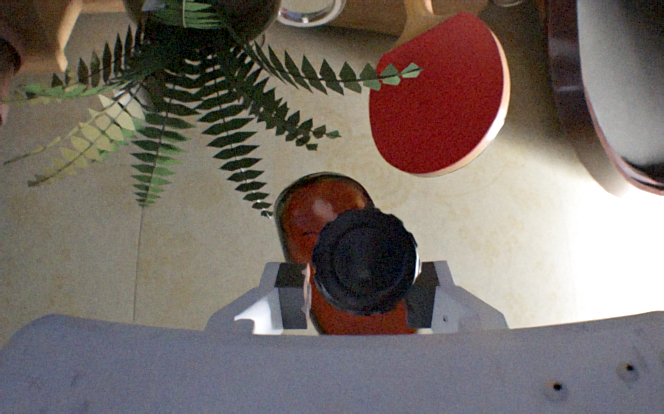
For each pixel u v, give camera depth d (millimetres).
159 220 409
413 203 486
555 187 553
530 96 602
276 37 519
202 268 405
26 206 373
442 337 96
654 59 590
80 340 92
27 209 372
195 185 431
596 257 534
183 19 197
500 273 485
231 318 115
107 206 399
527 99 597
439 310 130
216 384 83
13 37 302
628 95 547
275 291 130
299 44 524
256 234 431
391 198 482
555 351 87
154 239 402
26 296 344
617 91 536
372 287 119
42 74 423
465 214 499
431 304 133
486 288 474
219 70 326
